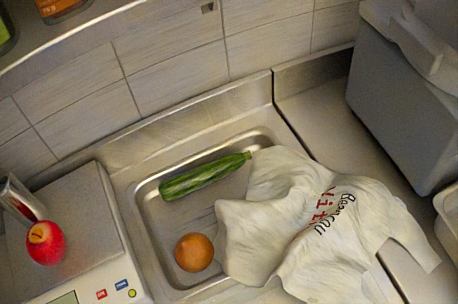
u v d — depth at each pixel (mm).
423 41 491
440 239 705
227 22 649
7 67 240
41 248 564
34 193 689
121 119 724
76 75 575
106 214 665
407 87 605
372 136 830
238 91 786
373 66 667
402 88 620
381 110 718
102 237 645
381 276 693
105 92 645
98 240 643
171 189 730
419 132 635
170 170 758
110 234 647
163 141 803
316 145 820
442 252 708
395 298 673
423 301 668
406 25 507
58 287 616
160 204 765
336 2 716
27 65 251
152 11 277
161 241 730
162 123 755
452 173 687
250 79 777
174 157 815
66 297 607
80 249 636
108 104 673
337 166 796
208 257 667
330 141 824
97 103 656
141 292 614
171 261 713
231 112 834
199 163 781
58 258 598
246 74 796
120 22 270
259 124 847
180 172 773
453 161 620
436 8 474
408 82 596
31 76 262
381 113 723
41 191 691
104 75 611
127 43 580
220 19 635
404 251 712
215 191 775
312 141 825
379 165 796
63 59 269
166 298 683
